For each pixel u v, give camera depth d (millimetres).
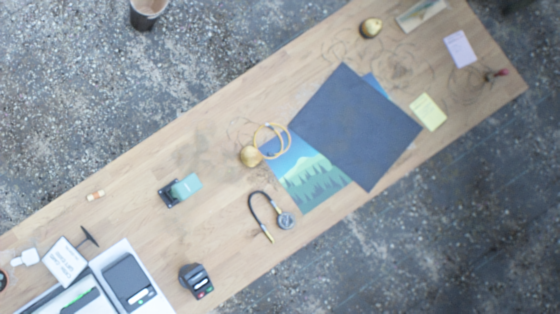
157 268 1787
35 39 2774
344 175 1827
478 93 1865
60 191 2706
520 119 2791
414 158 1839
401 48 1873
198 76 2775
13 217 2689
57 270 1715
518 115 2792
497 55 1879
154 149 1823
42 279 1776
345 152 1833
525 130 2786
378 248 2714
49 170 2714
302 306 2680
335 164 1828
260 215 1810
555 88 2810
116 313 1624
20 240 1786
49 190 2705
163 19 2798
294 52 1864
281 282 2689
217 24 2802
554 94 2807
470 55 1875
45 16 2786
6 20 2781
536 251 2730
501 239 2733
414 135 1843
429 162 2760
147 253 1791
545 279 2718
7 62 2760
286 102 1847
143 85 2764
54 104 2745
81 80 2759
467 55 1875
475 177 2758
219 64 2783
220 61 2784
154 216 1802
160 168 1818
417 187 2747
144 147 1823
